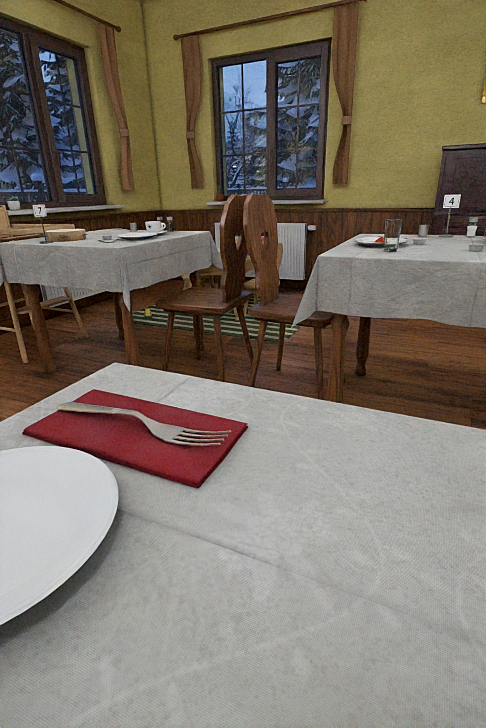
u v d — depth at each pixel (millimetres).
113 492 287
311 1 3380
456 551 256
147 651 205
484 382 2162
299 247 4037
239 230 1942
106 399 444
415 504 295
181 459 341
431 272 1289
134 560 256
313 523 281
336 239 3971
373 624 215
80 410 409
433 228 3047
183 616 221
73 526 271
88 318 3476
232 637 210
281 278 4239
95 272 1872
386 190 3651
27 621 221
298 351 2644
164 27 3948
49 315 3485
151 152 4393
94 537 249
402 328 3026
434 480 319
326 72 3563
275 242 2021
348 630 212
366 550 259
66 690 189
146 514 292
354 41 3289
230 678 192
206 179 4328
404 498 301
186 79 3929
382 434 380
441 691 185
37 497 298
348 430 388
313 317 1748
